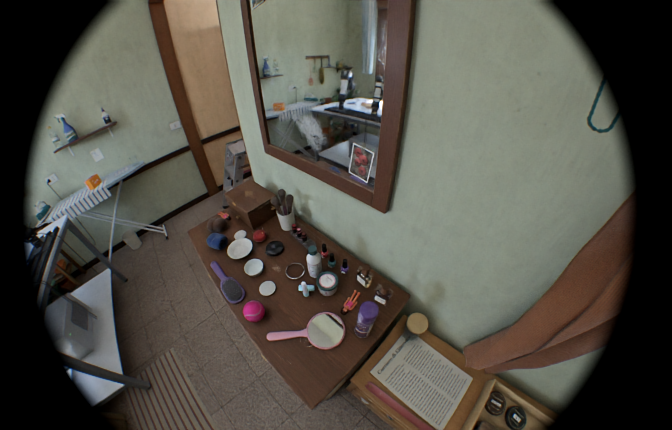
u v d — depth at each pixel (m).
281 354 0.506
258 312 0.552
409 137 0.402
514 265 0.347
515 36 0.181
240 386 1.017
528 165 0.258
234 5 0.524
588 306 0.169
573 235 0.236
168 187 2.116
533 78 0.194
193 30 1.496
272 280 0.696
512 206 0.307
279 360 0.493
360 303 0.625
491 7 0.179
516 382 0.453
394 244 0.601
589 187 0.194
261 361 1.152
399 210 0.523
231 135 2.449
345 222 0.727
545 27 0.148
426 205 0.455
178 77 1.641
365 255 0.741
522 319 0.287
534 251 0.303
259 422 0.862
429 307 0.620
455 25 0.228
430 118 0.348
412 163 0.429
